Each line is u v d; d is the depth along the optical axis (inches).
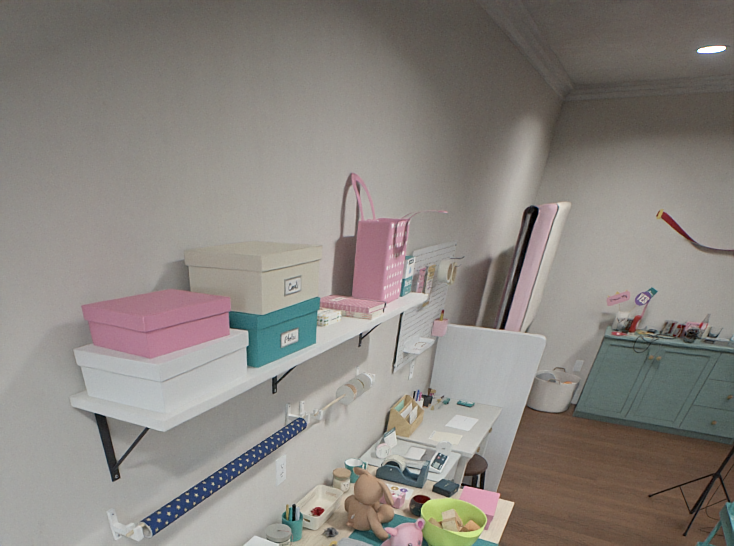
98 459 40.71
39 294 31.81
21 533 36.68
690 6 86.67
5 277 29.67
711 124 144.50
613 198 163.74
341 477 83.93
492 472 132.95
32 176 29.08
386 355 93.32
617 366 174.64
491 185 117.24
